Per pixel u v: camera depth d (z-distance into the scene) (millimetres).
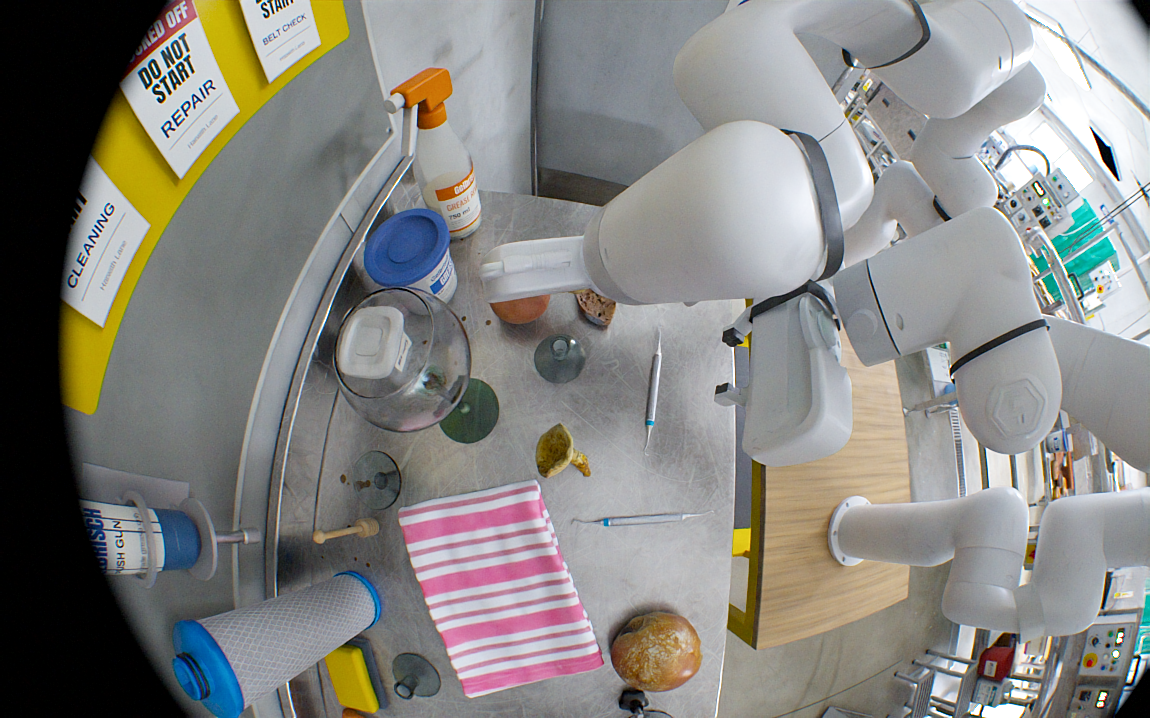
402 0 206
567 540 323
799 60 112
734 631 428
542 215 472
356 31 164
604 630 291
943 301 147
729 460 403
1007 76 103
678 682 237
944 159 306
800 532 450
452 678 219
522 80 761
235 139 95
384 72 254
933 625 1177
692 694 273
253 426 176
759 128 104
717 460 400
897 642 1106
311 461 248
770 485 469
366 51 195
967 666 1064
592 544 328
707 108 140
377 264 288
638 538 342
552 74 863
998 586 167
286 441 211
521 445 350
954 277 139
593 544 328
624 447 379
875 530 382
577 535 328
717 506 377
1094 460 638
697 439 404
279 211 173
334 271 294
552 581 288
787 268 113
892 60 134
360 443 294
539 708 230
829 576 430
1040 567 142
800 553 436
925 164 339
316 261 257
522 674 234
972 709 735
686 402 419
